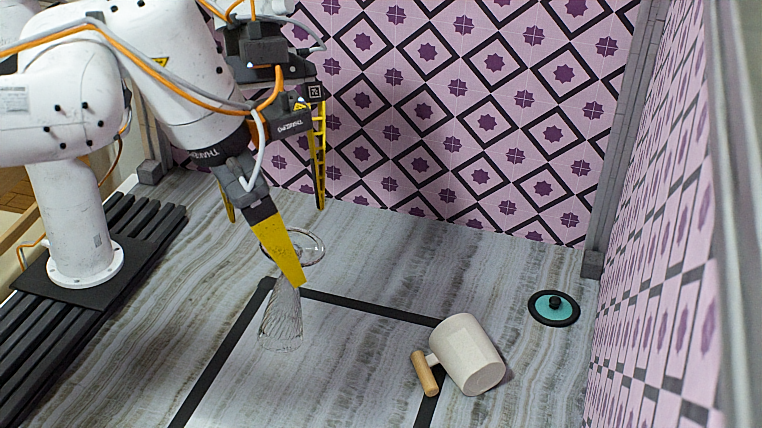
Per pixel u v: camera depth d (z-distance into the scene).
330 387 1.214
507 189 1.466
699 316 0.463
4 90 0.542
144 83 0.631
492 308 1.362
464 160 1.457
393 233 1.520
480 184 1.477
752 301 0.195
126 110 1.219
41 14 0.626
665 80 0.975
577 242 1.488
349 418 1.169
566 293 1.398
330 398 1.197
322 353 1.269
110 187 2.408
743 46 0.287
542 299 1.374
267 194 0.712
